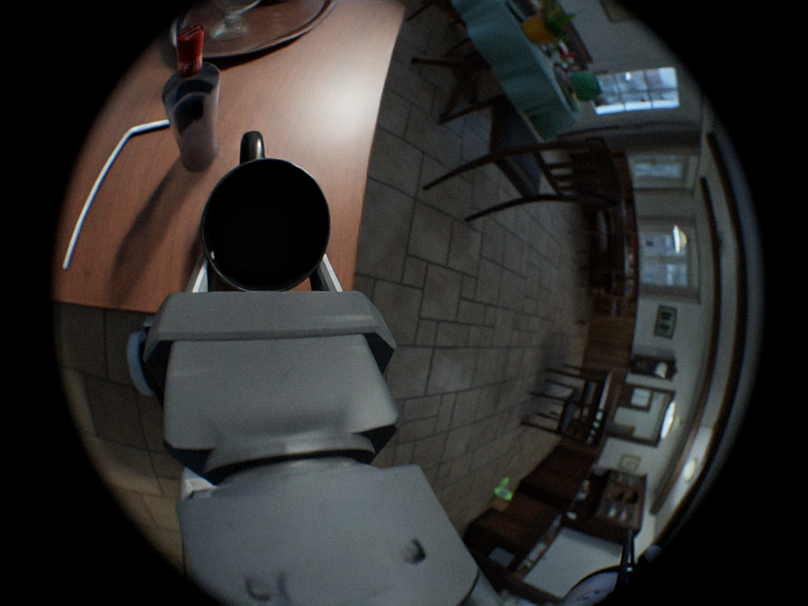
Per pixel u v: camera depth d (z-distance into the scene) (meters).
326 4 0.177
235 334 0.075
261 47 0.148
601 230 2.428
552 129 0.841
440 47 1.242
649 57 0.723
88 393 0.294
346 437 0.064
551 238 2.333
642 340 2.985
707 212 1.607
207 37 0.105
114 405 0.383
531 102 0.725
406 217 1.177
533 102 0.725
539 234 2.123
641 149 1.969
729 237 1.099
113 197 0.098
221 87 0.147
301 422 0.062
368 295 1.084
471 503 1.894
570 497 2.079
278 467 0.051
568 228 2.748
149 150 0.115
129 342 0.390
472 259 1.499
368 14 0.228
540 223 2.138
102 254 0.098
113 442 0.337
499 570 1.389
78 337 0.288
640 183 2.816
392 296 1.160
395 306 1.175
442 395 1.426
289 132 0.209
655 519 1.210
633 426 4.733
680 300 2.442
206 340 0.069
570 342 3.089
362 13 0.222
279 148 0.206
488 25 0.537
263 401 0.064
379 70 0.261
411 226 1.201
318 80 0.215
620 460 2.672
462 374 1.524
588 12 0.694
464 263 1.454
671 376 2.288
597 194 2.896
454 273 1.406
